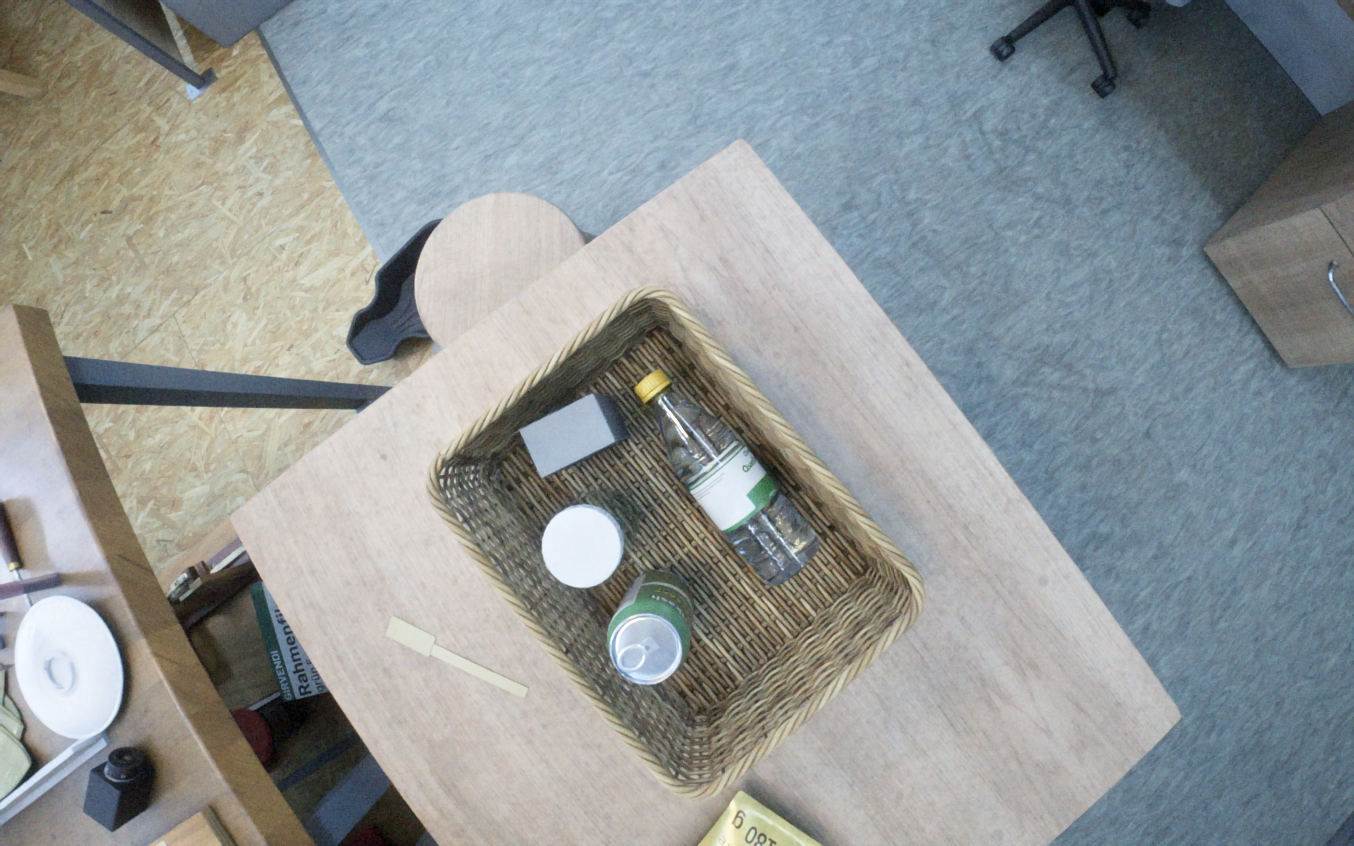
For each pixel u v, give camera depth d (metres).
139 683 0.398
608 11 1.461
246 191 1.367
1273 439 1.280
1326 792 1.113
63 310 1.305
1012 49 1.402
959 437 0.554
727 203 0.593
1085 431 1.283
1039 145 1.409
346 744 0.998
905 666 0.515
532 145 1.391
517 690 0.506
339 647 0.510
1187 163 1.409
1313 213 1.017
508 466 0.538
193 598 0.988
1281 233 1.110
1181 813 1.117
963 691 0.511
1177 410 1.293
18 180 1.373
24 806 0.365
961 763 0.498
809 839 0.464
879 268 1.346
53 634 0.381
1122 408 1.293
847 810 0.490
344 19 1.458
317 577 0.522
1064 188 1.389
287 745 0.975
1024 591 0.528
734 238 0.587
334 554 0.526
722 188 0.596
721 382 0.524
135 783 0.362
